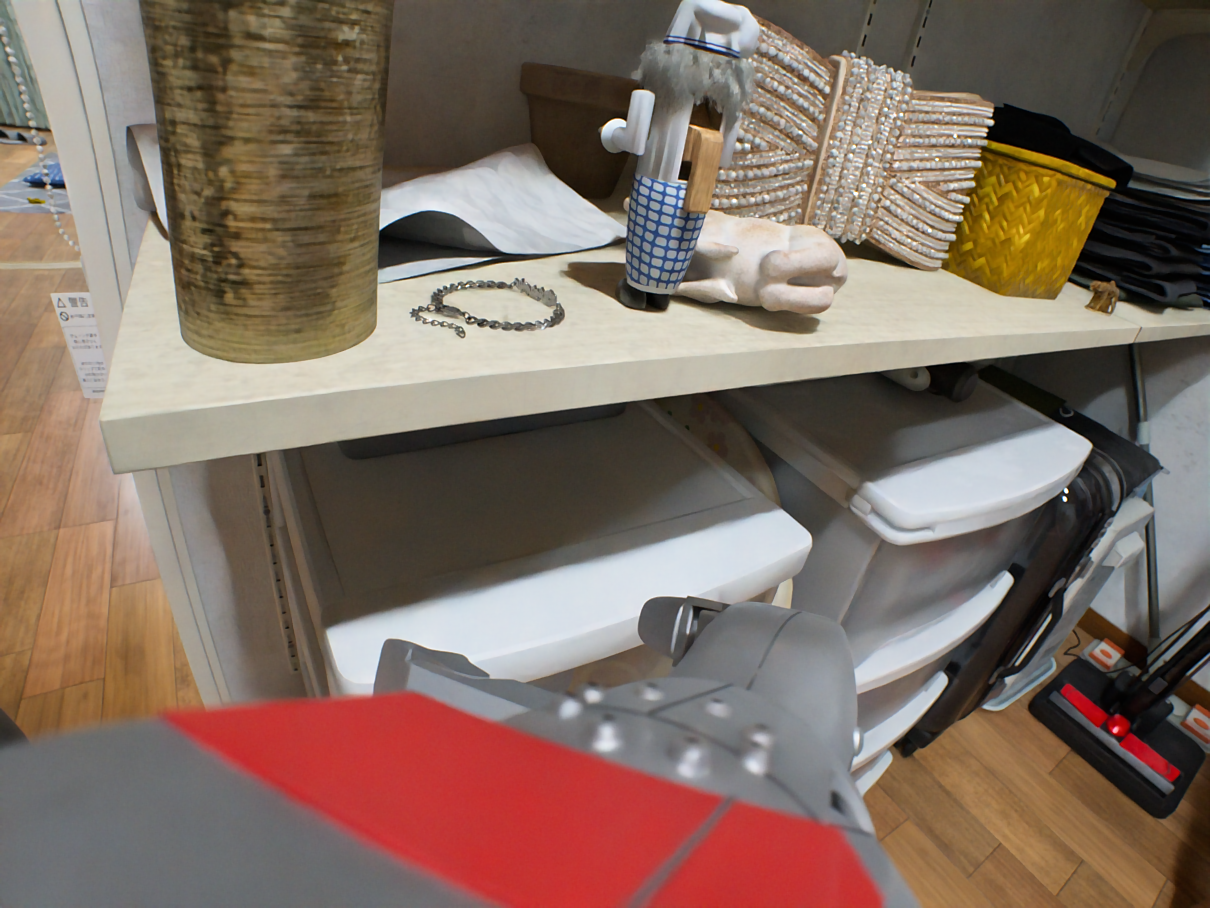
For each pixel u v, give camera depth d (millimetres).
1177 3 964
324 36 151
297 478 380
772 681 114
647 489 448
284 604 712
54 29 358
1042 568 782
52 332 1710
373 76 171
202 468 578
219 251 168
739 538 413
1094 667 1240
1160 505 1232
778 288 283
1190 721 1145
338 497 377
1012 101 957
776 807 52
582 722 60
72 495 1158
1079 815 956
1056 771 1029
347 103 166
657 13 588
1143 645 1284
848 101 408
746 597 399
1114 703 1131
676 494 449
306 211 172
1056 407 1173
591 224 386
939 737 1068
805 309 291
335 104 163
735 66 236
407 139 533
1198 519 1174
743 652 124
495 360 219
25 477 1171
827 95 409
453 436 445
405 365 204
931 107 453
